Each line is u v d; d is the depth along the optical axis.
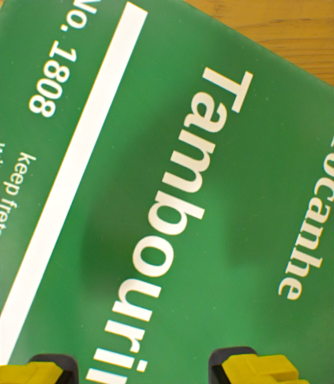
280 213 0.150
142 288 0.136
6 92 0.121
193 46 0.137
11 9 0.120
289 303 0.153
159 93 0.135
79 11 0.127
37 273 0.126
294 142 0.151
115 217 0.132
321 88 0.153
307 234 0.154
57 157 0.126
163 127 0.136
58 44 0.125
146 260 0.136
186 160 0.139
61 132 0.126
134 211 0.134
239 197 0.145
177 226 0.139
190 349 0.142
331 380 0.160
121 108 0.131
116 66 0.130
